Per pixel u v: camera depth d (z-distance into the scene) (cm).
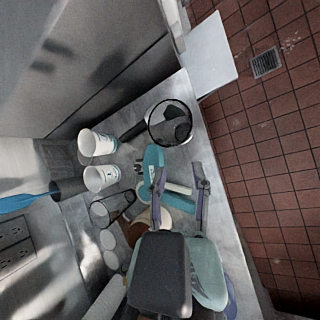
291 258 98.9
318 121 81.8
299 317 84.5
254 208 105.0
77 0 16.8
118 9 19.0
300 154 87.8
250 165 101.8
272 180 96.9
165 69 34.4
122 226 48.9
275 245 102.3
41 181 50.1
